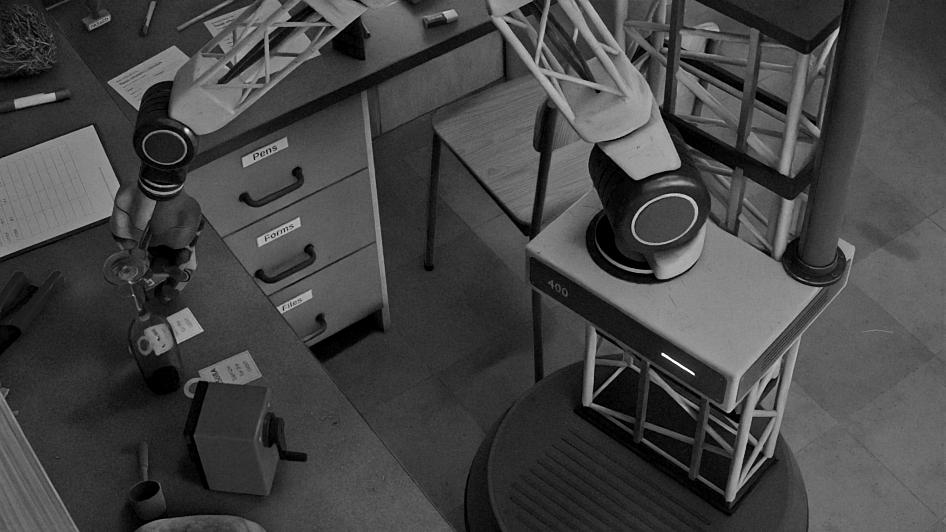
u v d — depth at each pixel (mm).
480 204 3290
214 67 1581
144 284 1923
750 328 1815
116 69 2501
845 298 3065
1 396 885
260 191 2519
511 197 2651
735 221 1912
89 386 1806
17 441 859
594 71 1709
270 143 2458
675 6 1761
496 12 1541
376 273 2861
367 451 1728
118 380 1812
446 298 3097
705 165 2061
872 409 2858
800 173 1807
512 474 2418
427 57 2525
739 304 1843
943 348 2960
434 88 3471
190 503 1681
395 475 1703
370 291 2885
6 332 1846
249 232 2567
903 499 2705
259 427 1615
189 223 1765
